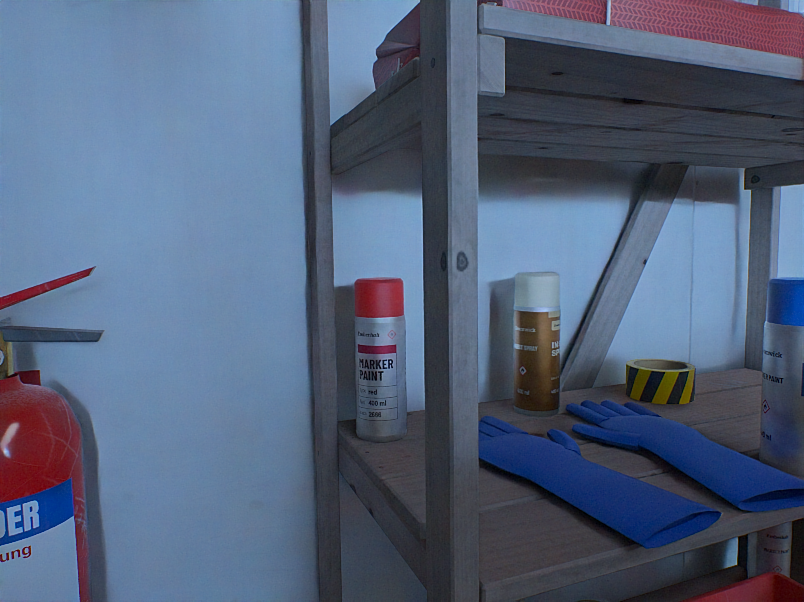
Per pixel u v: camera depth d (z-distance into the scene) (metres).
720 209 1.075
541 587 0.415
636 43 0.411
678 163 0.969
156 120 0.700
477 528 0.389
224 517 0.766
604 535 0.464
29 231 0.658
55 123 0.660
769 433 0.595
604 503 0.483
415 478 0.584
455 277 0.369
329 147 0.708
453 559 0.384
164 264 0.715
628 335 1.012
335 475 0.743
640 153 0.858
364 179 0.806
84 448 0.696
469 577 0.390
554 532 0.470
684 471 0.565
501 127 0.657
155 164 0.703
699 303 1.073
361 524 0.843
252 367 0.766
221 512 0.764
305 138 0.770
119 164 0.688
